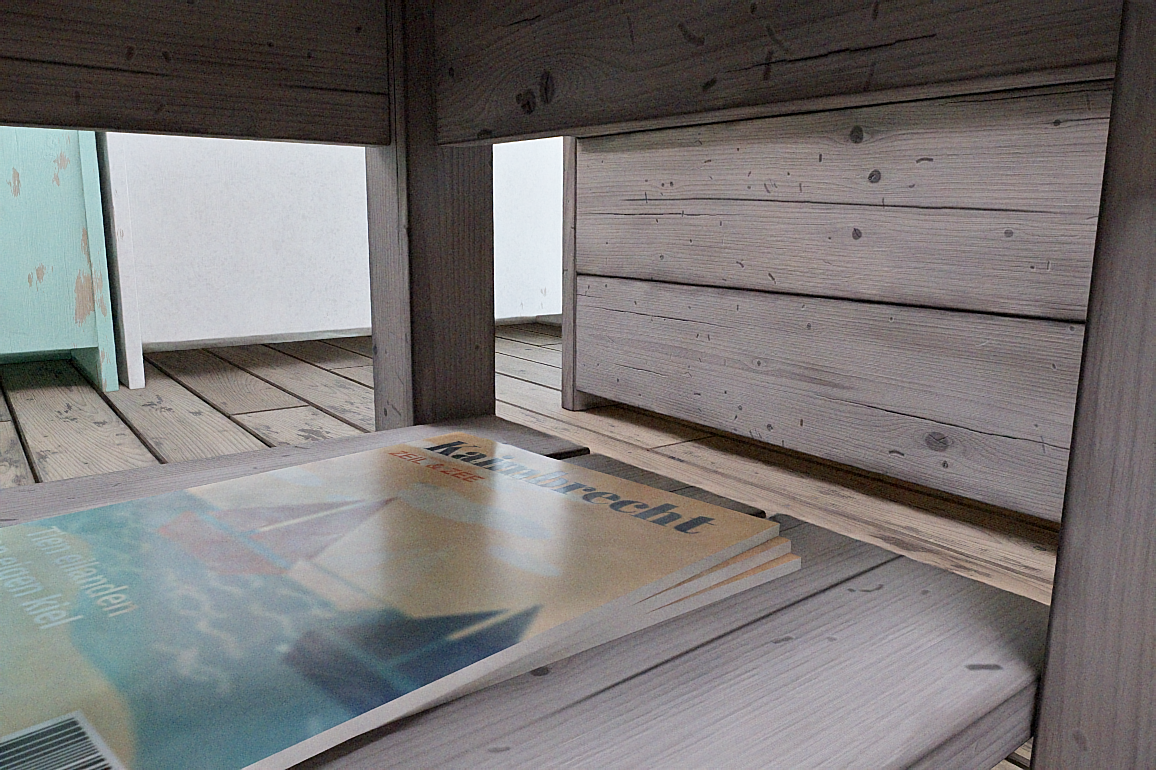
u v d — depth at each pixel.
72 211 1.233
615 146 1.062
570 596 0.277
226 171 1.350
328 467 0.416
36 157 1.196
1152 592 0.227
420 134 0.538
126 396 1.267
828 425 0.849
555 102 0.442
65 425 1.090
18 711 0.209
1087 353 0.233
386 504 0.363
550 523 0.343
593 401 1.212
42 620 0.256
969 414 0.728
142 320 1.311
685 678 0.256
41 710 0.209
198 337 1.364
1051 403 0.672
